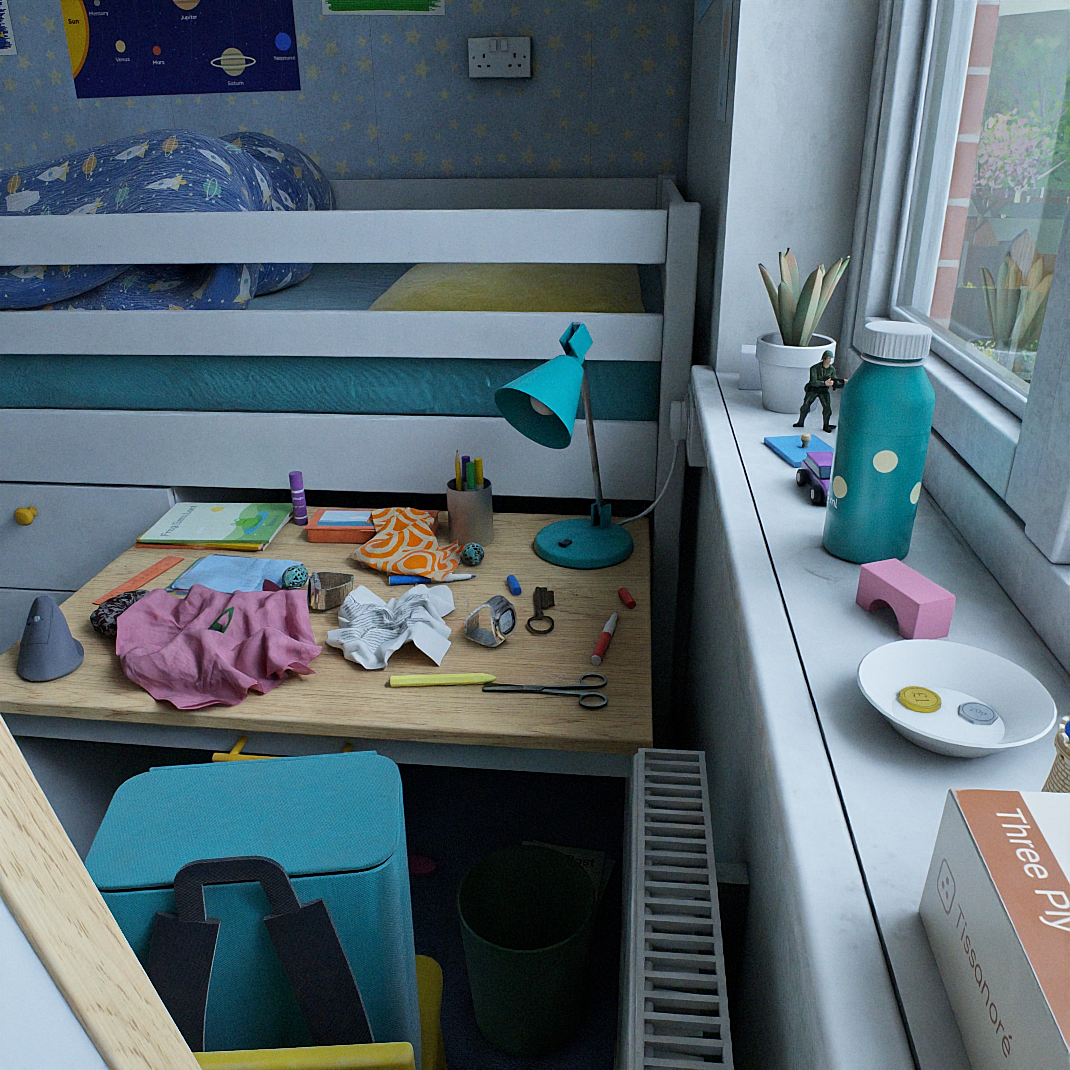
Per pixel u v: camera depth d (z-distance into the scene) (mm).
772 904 628
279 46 2124
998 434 664
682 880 751
